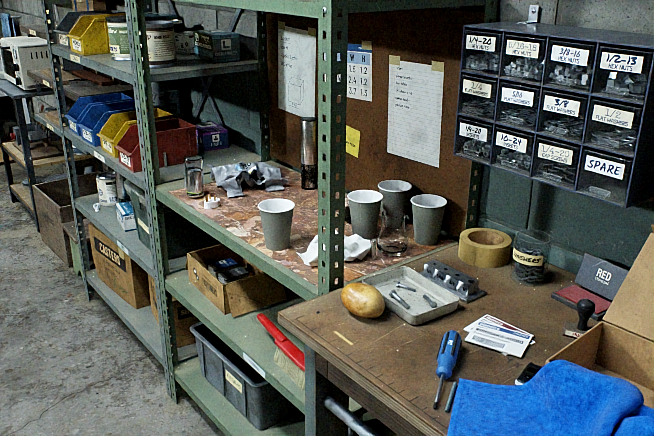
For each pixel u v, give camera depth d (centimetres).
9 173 407.8
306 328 116.7
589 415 87.6
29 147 349.9
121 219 246.6
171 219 217.2
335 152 121.2
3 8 494.7
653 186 111.6
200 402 208.7
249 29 219.5
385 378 103.0
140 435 213.0
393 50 164.0
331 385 128.2
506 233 151.0
